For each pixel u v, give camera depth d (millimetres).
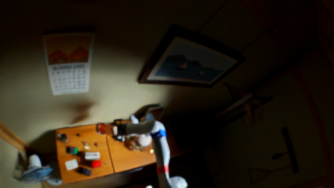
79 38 372
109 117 1100
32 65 339
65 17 267
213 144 2340
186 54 679
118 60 577
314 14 381
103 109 942
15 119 514
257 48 775
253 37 655
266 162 1584
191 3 396
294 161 1240
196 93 1238
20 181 625
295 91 1176
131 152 1159
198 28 534
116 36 448
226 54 748
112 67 604
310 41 716
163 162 633
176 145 1426
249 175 1771
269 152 1544
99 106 884
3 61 206
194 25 512
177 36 530
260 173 1604
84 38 384
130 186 1648
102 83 682
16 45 211
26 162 845
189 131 1567
